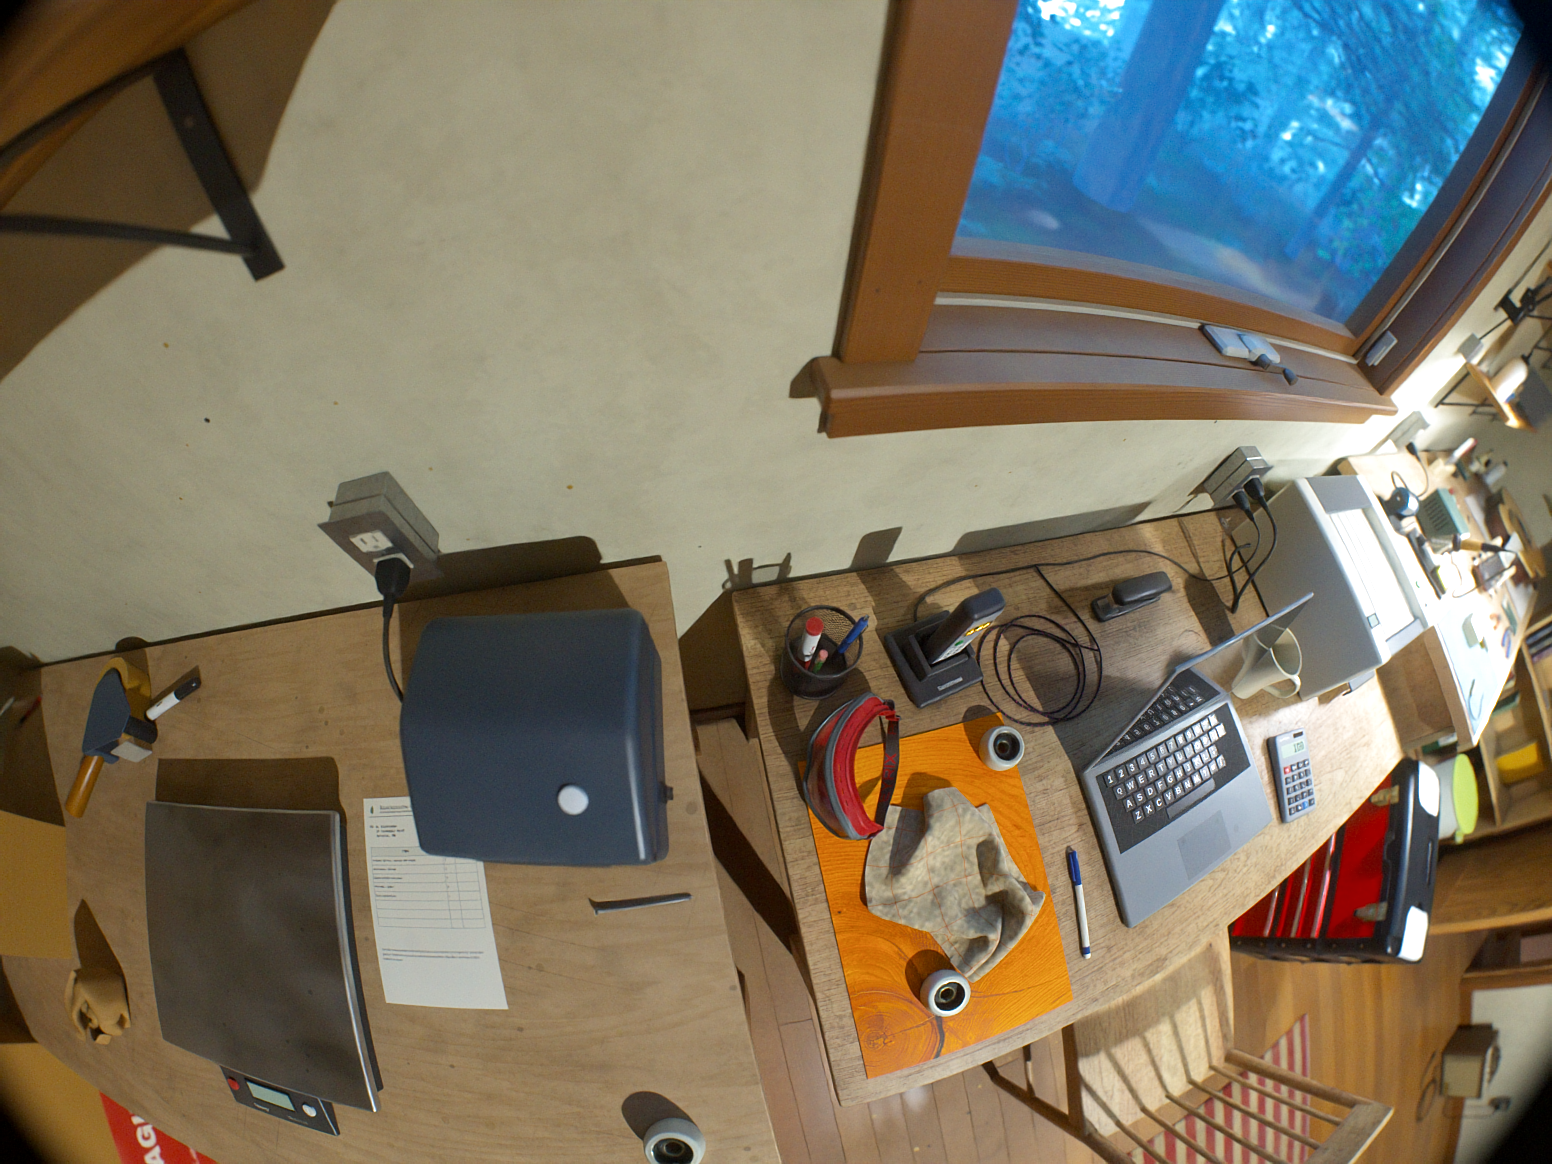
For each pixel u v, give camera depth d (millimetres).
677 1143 294
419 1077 293
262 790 408
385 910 374
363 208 195
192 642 477
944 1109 839
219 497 325
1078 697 625
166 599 412
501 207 226
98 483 242
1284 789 535
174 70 73
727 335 346
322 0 92
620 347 335
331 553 443
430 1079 295
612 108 195
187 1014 222
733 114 210
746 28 169
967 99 199
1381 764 548
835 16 167
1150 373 406
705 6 156
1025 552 728
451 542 481
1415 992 662
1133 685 634
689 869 426
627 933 394
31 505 205
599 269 279
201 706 439
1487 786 800
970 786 570
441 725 329
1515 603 564
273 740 437
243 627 515
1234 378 428
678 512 523
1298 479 606
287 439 308
